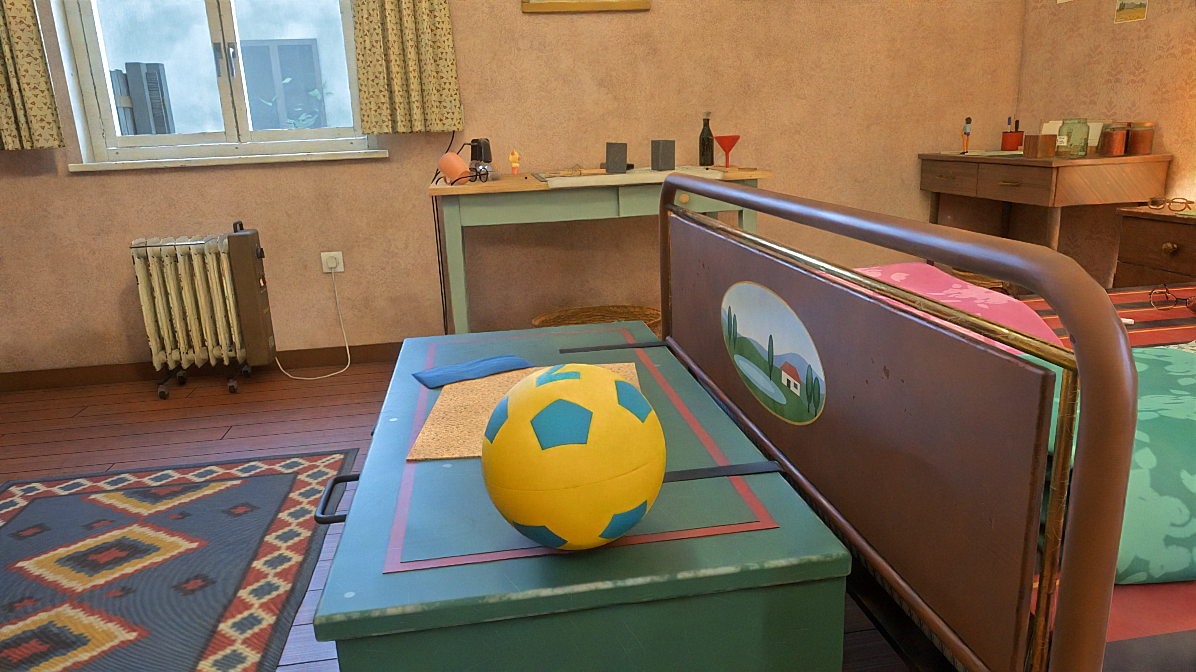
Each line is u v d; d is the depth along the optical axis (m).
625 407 0.721
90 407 2.979
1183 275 2.323
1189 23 2.696
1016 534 0.653
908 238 0.761
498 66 3.204
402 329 3.408
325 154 3.148
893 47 3.431
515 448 0.704
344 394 3.006
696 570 0.735
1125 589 0.744
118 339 3.240
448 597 0.708
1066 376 0.582
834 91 3.439
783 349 1.135
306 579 1.749
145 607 1.669
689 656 0.767
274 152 3.248
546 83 3.248
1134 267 2.495
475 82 3.205
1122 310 1.748
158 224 3.155
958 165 3.275
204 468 2.367
